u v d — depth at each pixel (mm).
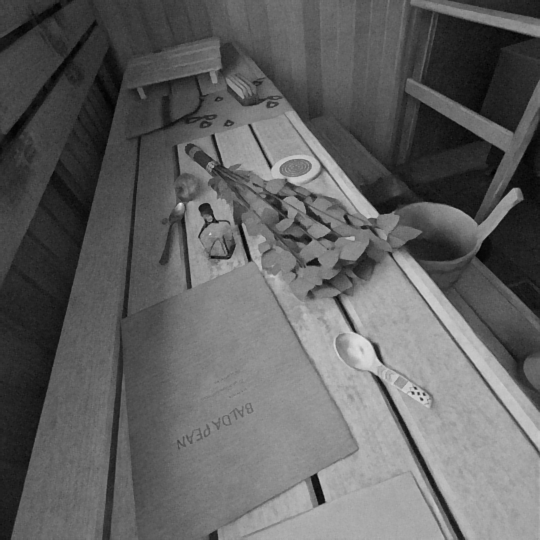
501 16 1064
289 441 299
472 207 1748
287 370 347
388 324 369
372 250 436
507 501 251
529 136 1115
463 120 1365
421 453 292
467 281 890
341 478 279
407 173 2052
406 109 1838
